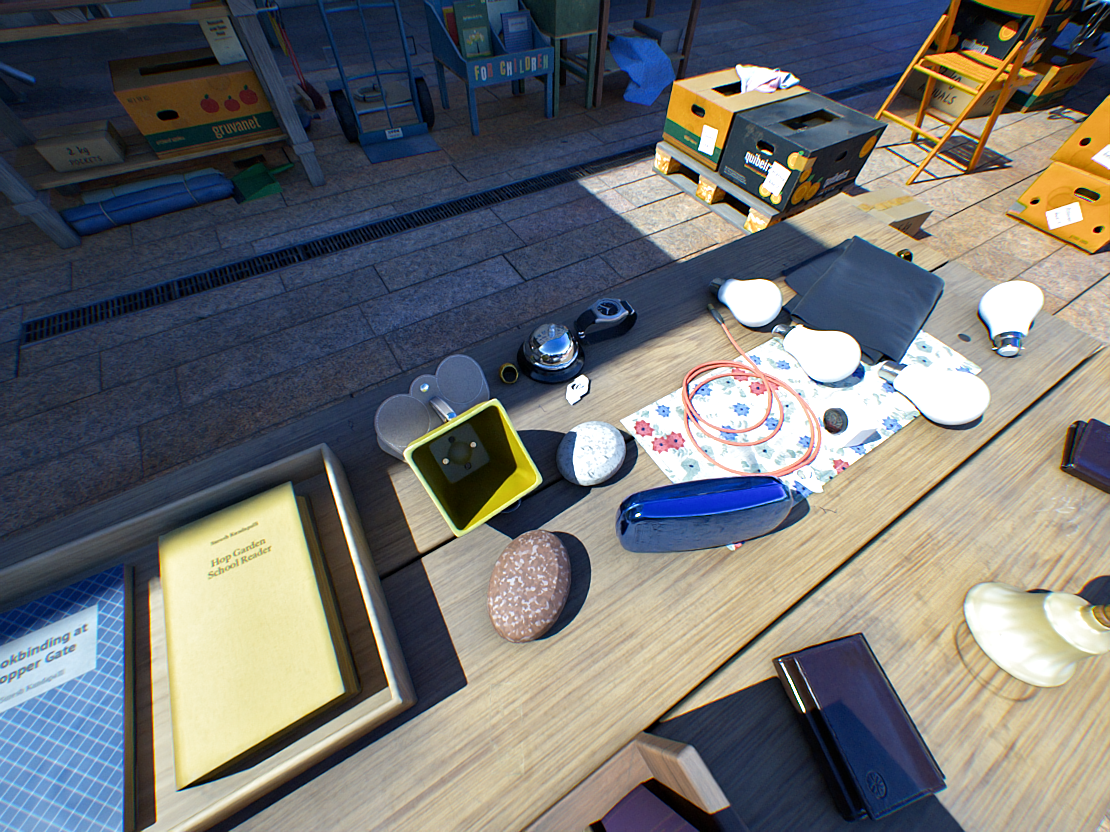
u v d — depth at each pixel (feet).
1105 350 1.850
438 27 7.614
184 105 5.823
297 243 6.246
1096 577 1.296
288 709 0.959
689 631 1.183
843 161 6.040
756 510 1.157
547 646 1.154
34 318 5.257
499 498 1.235
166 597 1.087
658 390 1.662
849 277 2.004
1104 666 1.160
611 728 1.056
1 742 0.966
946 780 1.015
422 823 0.950
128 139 6.387
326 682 0.990
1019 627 1.121
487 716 1.063
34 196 5.541
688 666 1.136
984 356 1.811
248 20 5.419
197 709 0.955
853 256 2.091
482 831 0.946
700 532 1.184
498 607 1.112
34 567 1.119
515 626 1.090
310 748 0.904
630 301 1.952
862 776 0.952
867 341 1.767
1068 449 1.542
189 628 1.045
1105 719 1.092
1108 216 6.252
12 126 6.019
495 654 1.140
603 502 1.393
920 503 1.427
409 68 7.464
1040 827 0.972
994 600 1.197
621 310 1.689
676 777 0.738
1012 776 1.023
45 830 0.887
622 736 1.047
